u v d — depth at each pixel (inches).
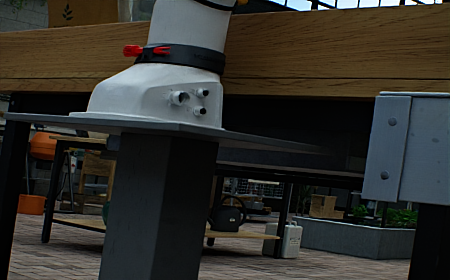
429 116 24.46
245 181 410.15
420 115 24.67
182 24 45.45
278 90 47.16
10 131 67.53
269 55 47.97
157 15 46.34
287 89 46.73
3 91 67.24
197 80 44.96
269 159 53.78
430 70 40.78
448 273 41.54
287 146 44.42
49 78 62.37
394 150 24.98
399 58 42.09
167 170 44.38
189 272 46.37
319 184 70.85
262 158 54.18
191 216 46.13
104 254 46.33
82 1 66.71
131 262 44.95
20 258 178.34
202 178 46.59
